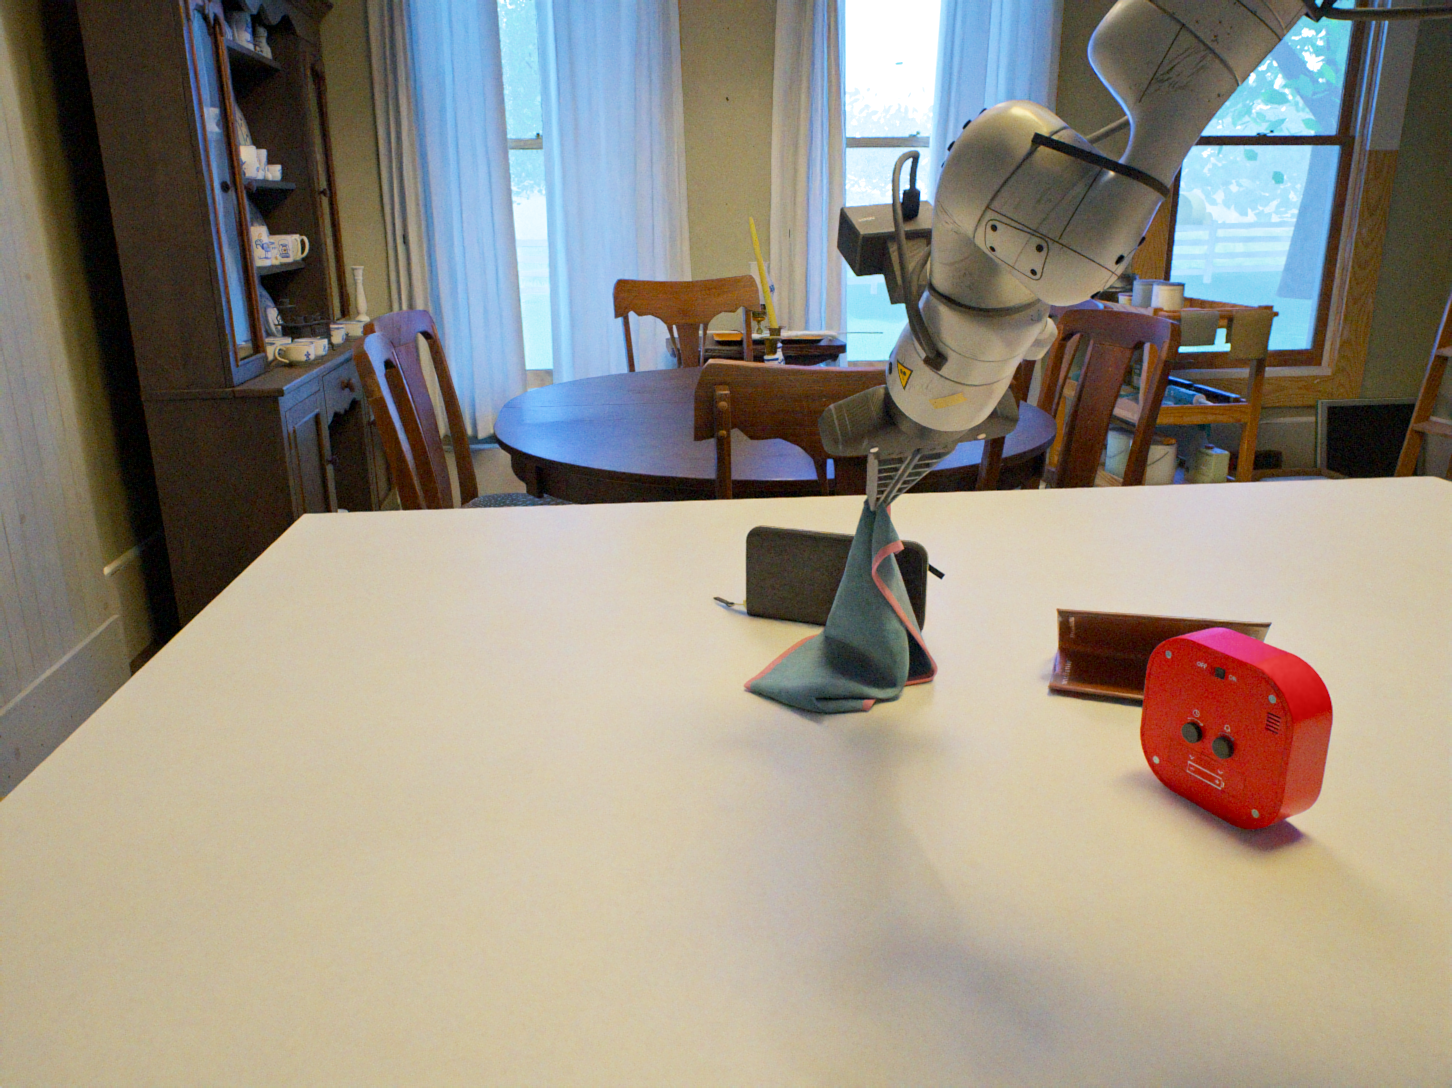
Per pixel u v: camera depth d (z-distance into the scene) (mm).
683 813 709
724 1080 491
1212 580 1138
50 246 2818
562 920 603
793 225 4373
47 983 558
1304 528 1317
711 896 623
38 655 2551
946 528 1334
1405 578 1137
